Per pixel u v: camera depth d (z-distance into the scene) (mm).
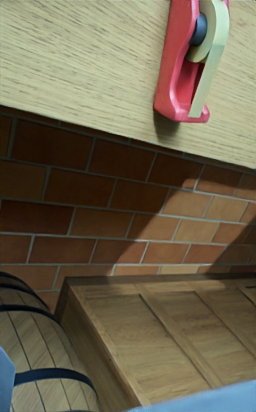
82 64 433
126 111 496
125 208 1692
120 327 1567
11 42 384
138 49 457
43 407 1046
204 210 1985
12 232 1466
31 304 1399
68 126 1336
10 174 1327
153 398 1313
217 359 1634
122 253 1848
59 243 1612
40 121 1278
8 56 390
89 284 1760
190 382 1450
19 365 1117
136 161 1576
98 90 460
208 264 2296
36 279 1660
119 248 1817
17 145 1281
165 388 1374
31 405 1037
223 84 552
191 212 1940
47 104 438
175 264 2124
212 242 2184
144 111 510
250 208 2185
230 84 559
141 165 1601
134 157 1559
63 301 1752
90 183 1520
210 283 2186
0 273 1504
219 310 1964
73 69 431
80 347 1608
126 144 1506
